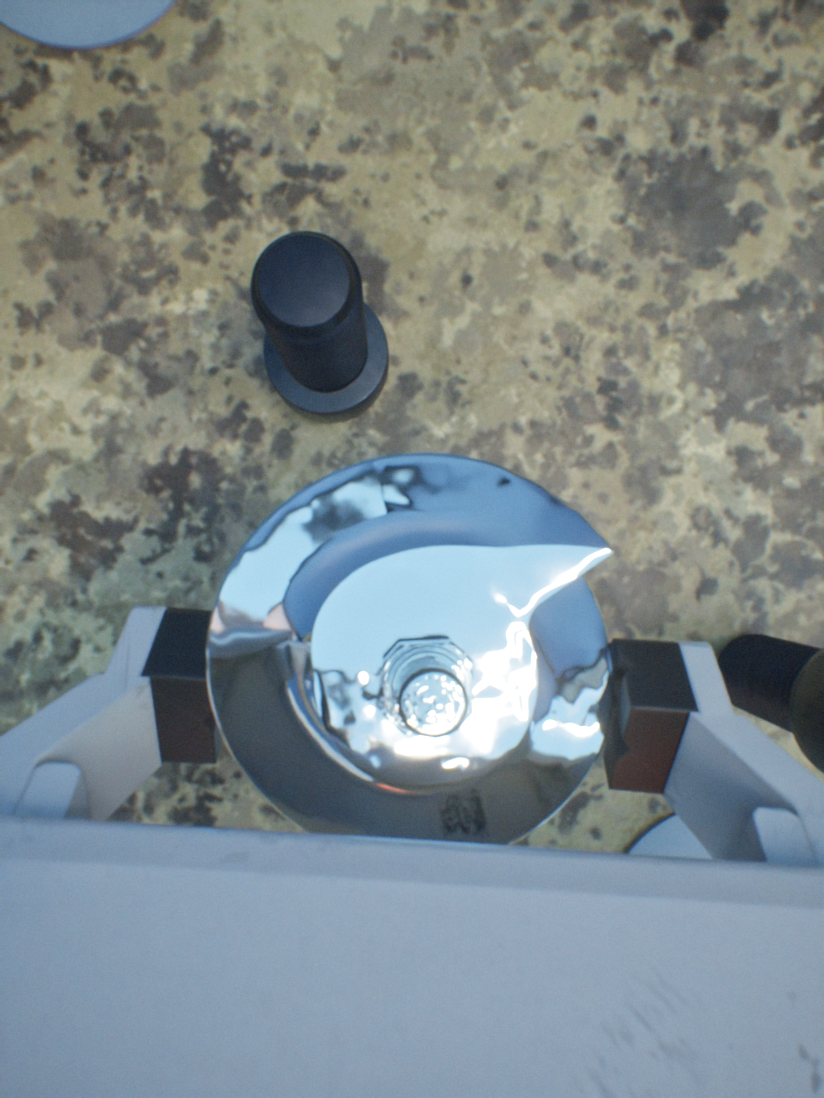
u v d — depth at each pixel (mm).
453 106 231
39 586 230
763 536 235
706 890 99
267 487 231
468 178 232
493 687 123
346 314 158
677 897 98
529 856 102
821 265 234
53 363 230
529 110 232
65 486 230
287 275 156
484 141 232
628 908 97
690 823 139
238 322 231
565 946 93
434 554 123
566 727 139
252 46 230
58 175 229
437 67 231
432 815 137
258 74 230
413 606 123
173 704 135
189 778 232
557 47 232
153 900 94
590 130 232
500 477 126
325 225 231
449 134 231
